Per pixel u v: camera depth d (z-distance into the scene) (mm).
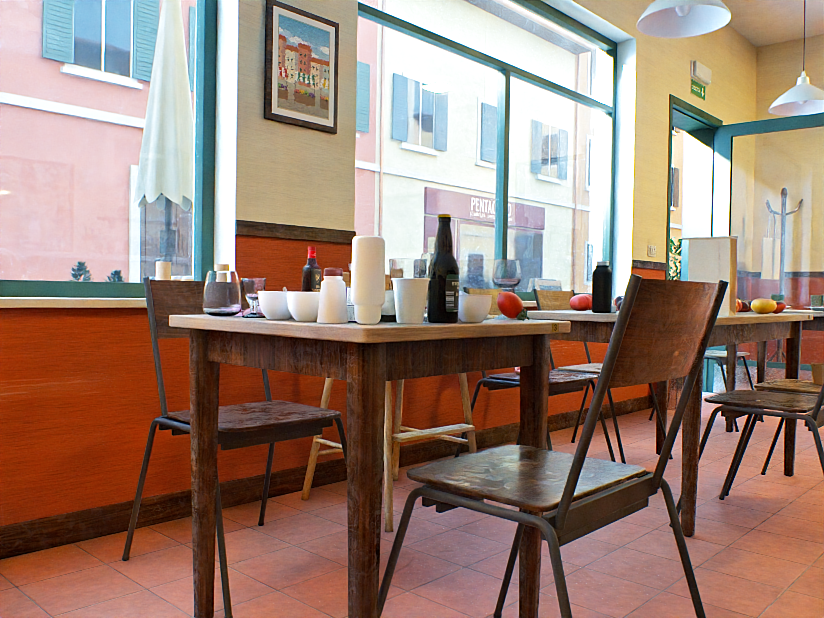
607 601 1923
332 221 3041
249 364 1611
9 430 2146
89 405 2321
